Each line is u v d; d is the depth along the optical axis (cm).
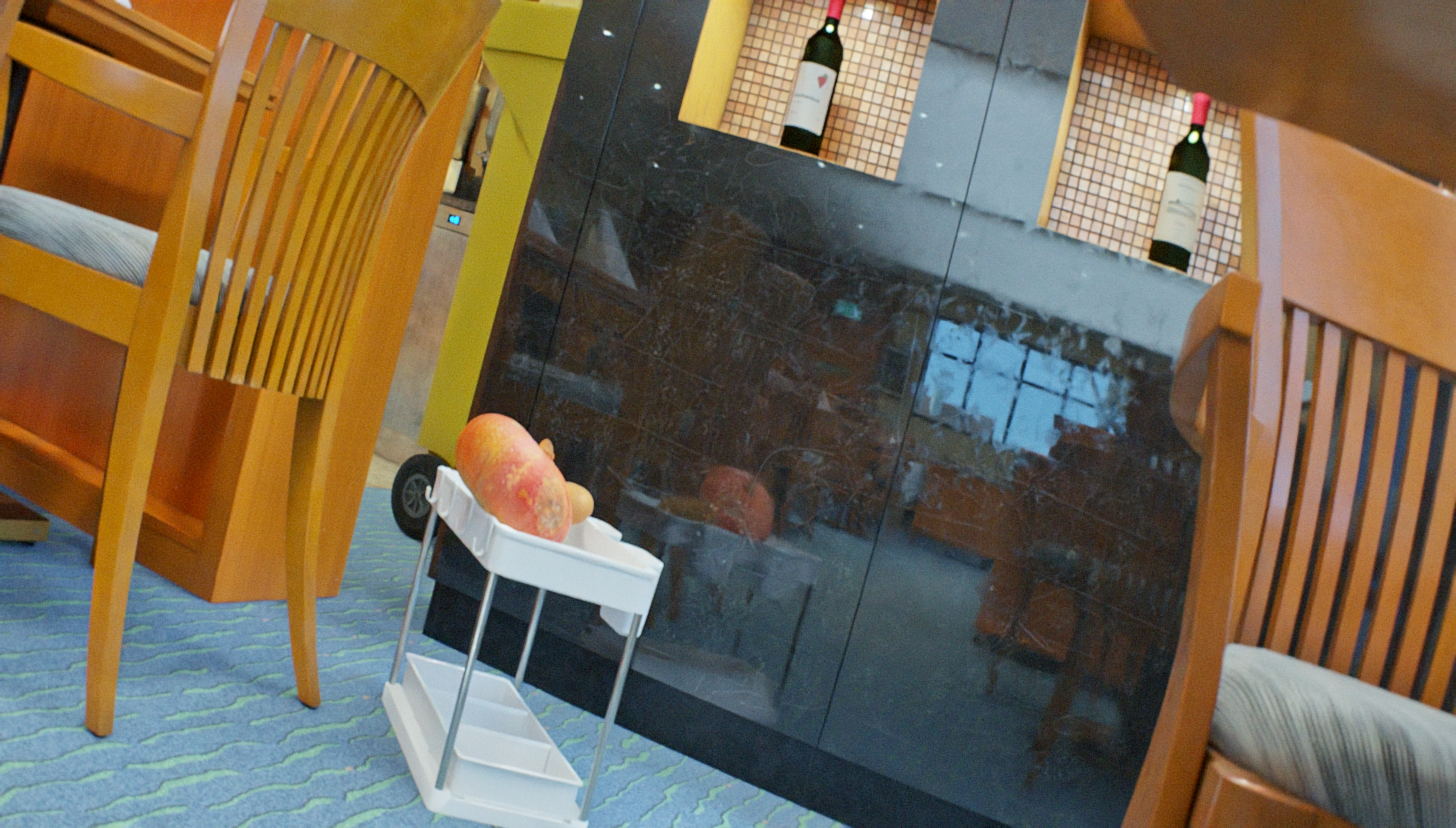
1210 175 207.6
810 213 209.6
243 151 137.5
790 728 205.6
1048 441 194.4
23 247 140.6
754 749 210.5
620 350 219.5
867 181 206.7
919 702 198.8
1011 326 197.4
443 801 149.7
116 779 122.9
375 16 141.1
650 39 221.2
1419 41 40.7
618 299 220.2
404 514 326.3
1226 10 46.3
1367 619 175.4
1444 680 93.4
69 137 232.2
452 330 329.5
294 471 167.6
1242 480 65.3
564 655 222.9
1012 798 192.8
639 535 216.4
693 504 213.5
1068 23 196.6
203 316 138.9
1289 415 97.0
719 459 212.4
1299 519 96.9
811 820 201.0
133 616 177.0
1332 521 97.1
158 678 156.7
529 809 154.4
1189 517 186.2
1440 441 172.7
